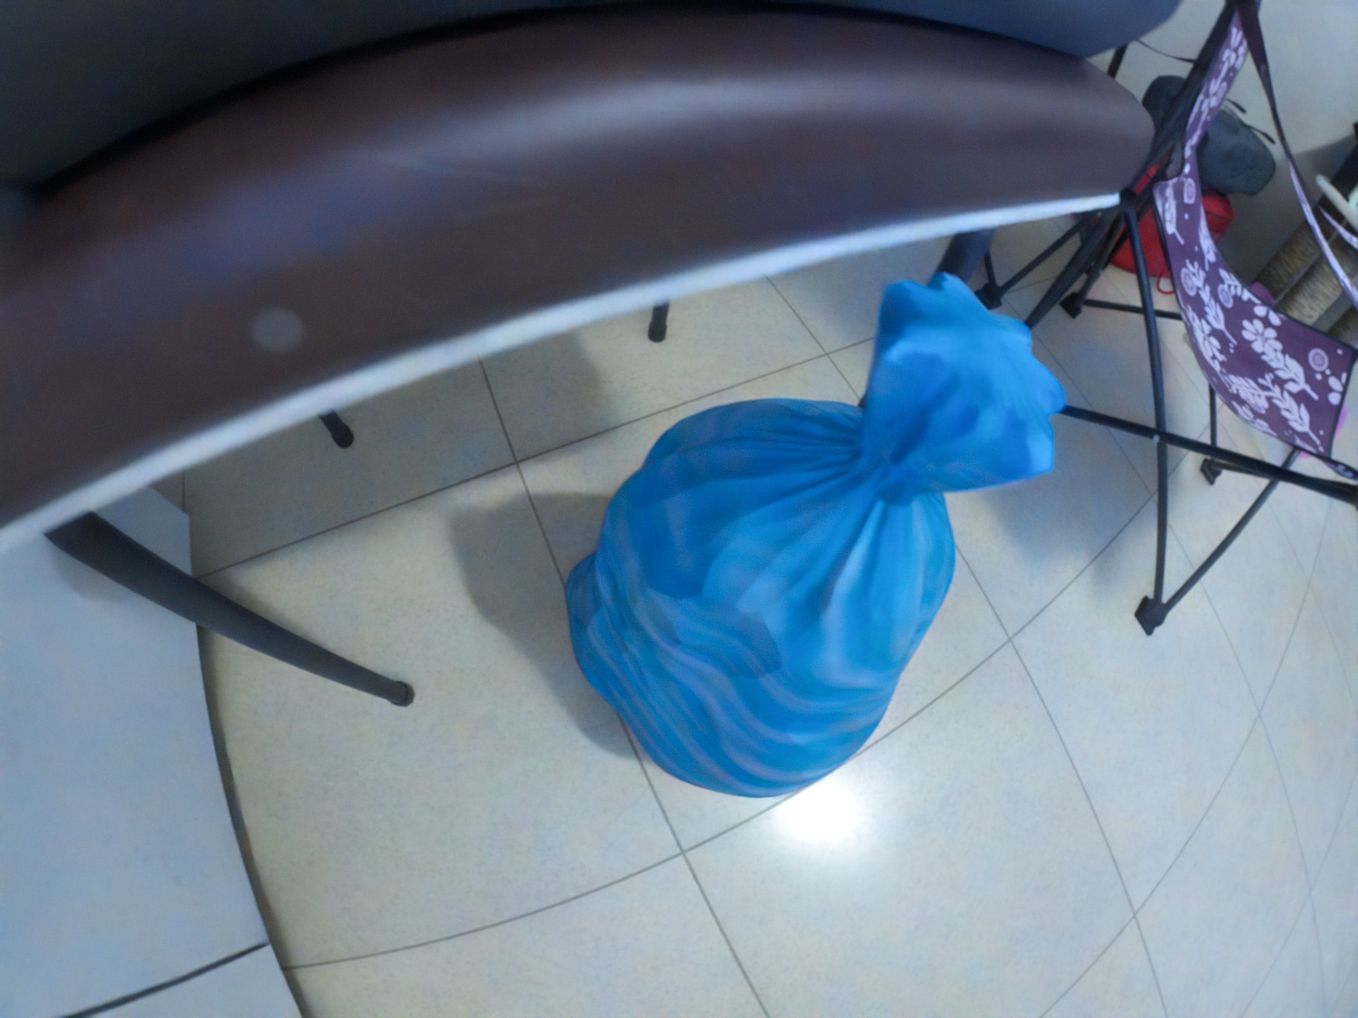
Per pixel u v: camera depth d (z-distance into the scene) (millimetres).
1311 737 427
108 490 91
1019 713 527
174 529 468
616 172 94
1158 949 319
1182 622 576
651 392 739
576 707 532
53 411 69
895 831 464
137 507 409
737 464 243
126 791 250
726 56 96
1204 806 420
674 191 101
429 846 444
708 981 384
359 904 400
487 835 457
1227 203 819
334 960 361
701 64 94
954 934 393
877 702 250
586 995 373
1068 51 151
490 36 95
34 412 66
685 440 316
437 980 367
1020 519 665
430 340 110
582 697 538
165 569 195
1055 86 130
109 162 75
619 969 390
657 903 429
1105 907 376
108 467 88
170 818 281
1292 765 411
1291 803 374
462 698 528
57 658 239
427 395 720
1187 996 256
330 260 82
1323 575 604
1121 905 372
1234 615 575
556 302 117
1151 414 792
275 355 90
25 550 240
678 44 95
